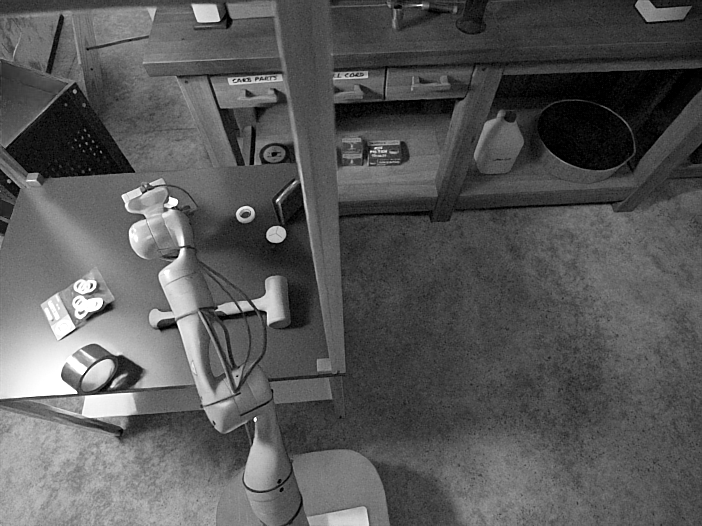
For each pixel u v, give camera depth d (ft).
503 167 5.982
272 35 3.844
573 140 6.382
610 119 6.296
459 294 5.957
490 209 6.619
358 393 5.335
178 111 7.592
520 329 5.721
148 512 4.731
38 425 5.151
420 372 5.456
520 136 5.596
